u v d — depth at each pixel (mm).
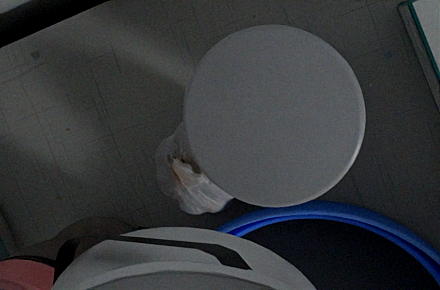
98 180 328
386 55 275
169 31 298
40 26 413
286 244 305
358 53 278
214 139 189
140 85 309
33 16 370
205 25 293
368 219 260
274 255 140
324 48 174
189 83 188
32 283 226
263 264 130
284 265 137
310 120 180
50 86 322
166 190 279
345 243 297
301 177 184
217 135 188
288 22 282
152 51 303
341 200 296
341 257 299
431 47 205
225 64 183
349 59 279
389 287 296
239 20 288
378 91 279
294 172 184
